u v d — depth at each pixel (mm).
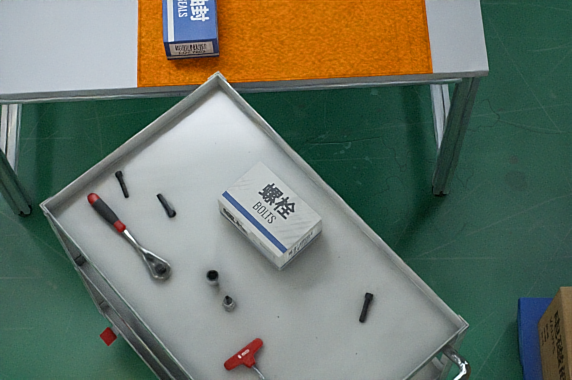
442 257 3177
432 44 2599
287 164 2395
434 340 2233
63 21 2642
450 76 2586
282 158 2401
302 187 2373
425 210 3236
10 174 3046
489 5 3515
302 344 2234
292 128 3351
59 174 3302
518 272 3155
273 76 2568
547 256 3173
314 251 2314
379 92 3396
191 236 2332
